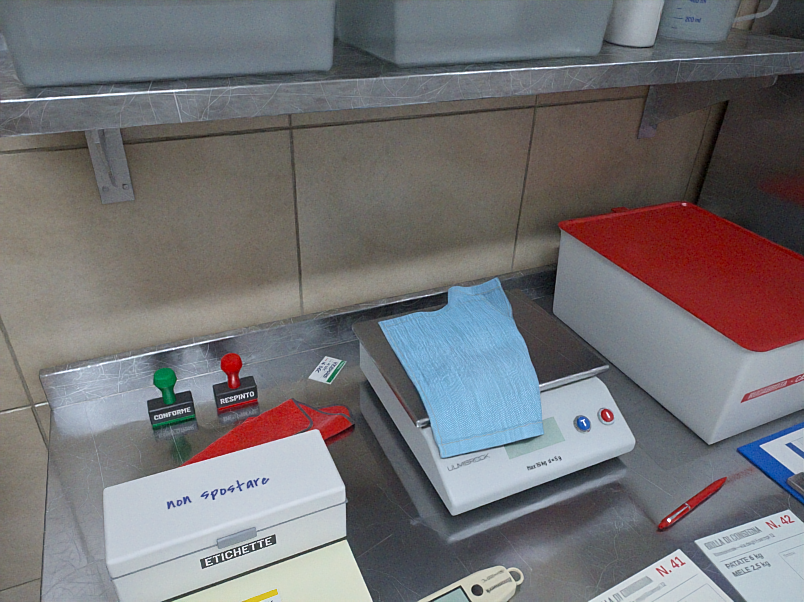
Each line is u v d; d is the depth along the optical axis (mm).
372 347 858
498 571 651
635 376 952
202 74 580
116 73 572
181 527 602
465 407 750
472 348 840
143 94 518
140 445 814
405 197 968
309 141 856
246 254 903
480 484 724
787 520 742
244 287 929
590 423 797
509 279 1120
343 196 922
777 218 1091
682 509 738
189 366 928
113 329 875
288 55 677
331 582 651
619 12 804
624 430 808
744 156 1126
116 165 761
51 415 858
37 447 918
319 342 1009
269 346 971
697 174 1229
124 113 519
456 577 664
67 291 820
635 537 716
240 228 878
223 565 634
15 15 640
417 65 653
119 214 798
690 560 690
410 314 920
